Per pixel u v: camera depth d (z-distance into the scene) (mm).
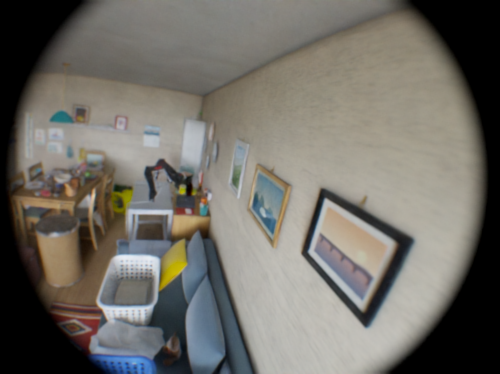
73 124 3569
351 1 485
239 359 1026
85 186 2617
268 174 1066
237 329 1213
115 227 3143
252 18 711
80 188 2528
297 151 869
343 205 589
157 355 1192
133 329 1226
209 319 1153
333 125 681
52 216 1974
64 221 1945
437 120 380
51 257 1752
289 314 801
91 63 2122
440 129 374
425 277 371
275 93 1116
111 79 3653
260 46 986
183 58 1472
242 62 1332
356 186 573
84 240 2669
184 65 1706
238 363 1003
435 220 371
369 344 458
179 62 1620
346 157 617
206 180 2988
